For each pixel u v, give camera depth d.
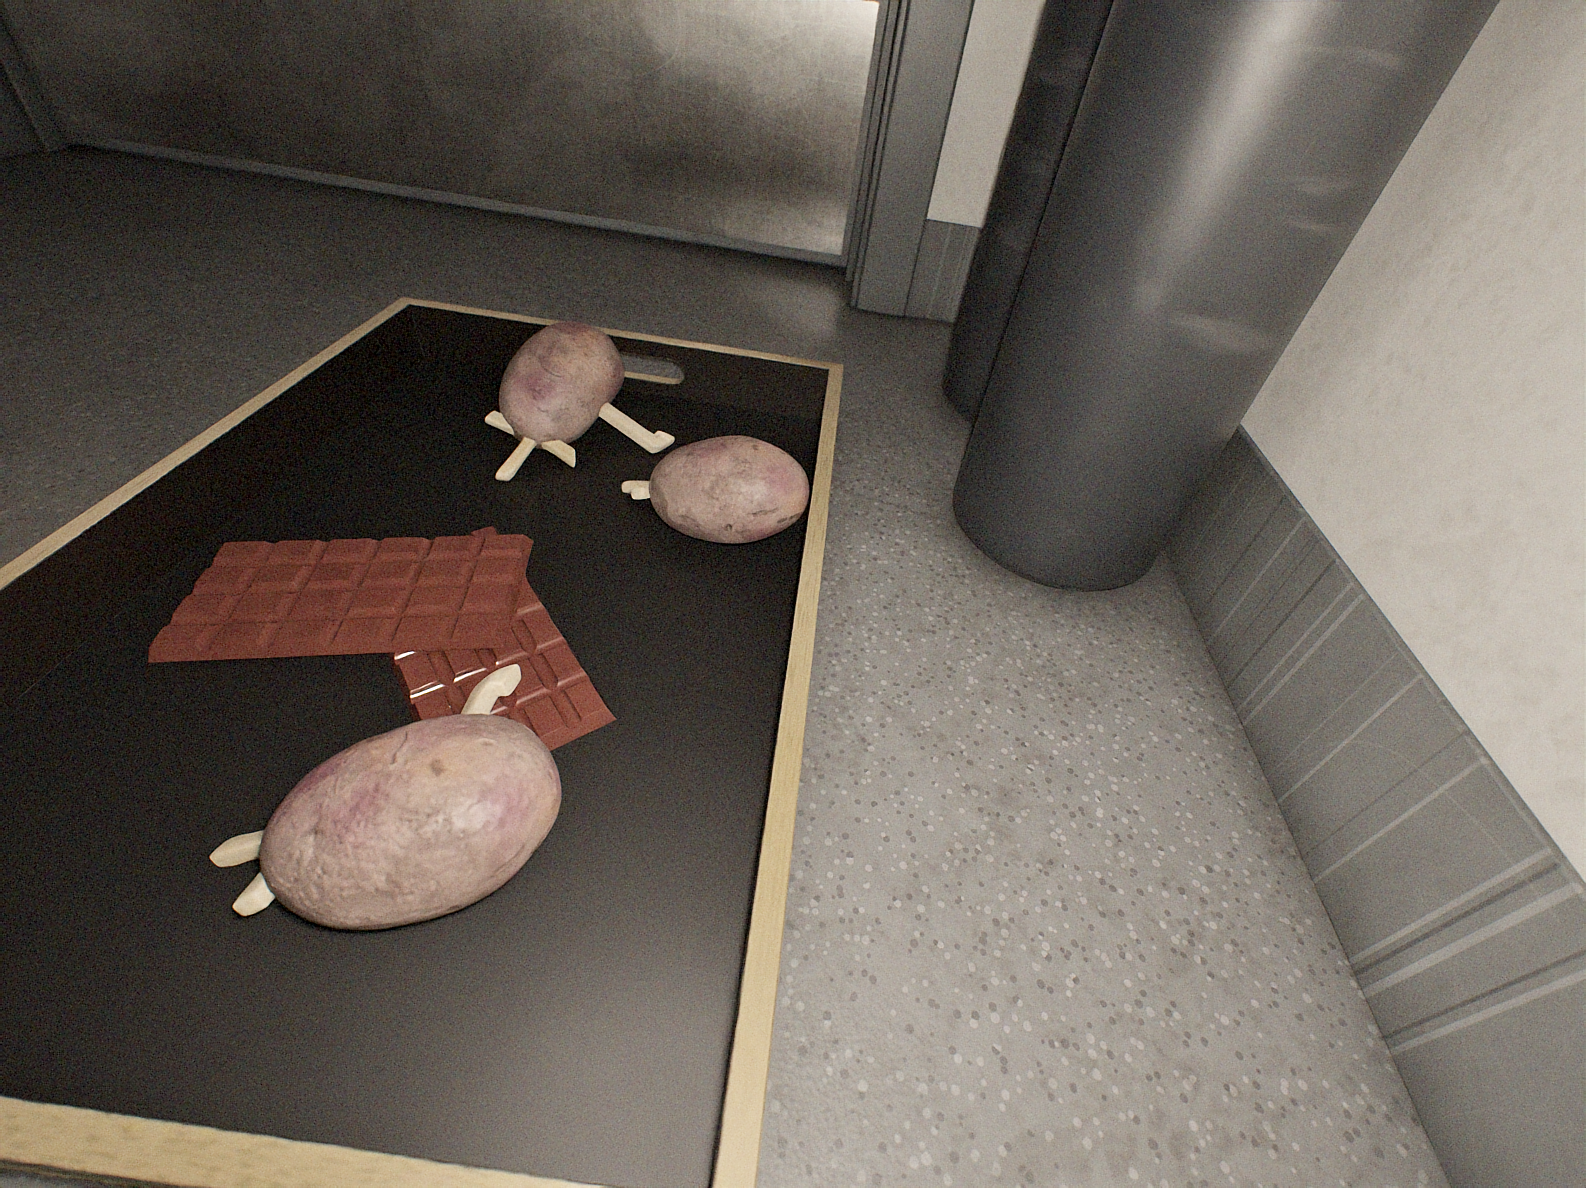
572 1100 0.219
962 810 0.316
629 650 0.358
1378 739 0.287
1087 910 0.288
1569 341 0.242
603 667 0.348
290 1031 0.223
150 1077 0.211
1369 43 0.247
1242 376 0.336
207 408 0.481
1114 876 0.301
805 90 0.730
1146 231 0.304
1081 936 0.280
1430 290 0.303
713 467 0.380
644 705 0.334
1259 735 0.358
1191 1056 0.252
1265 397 0.406
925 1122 0.228
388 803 0.214
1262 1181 0.227
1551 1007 0.211
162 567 0.358
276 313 0.597
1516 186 0.271
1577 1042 0.203
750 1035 0.199
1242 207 0.284
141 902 0.246
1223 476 0.428
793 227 0.819
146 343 0.536
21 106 0.805
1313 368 0.369
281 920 0.247
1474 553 0.263
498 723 0.247
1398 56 0.250
